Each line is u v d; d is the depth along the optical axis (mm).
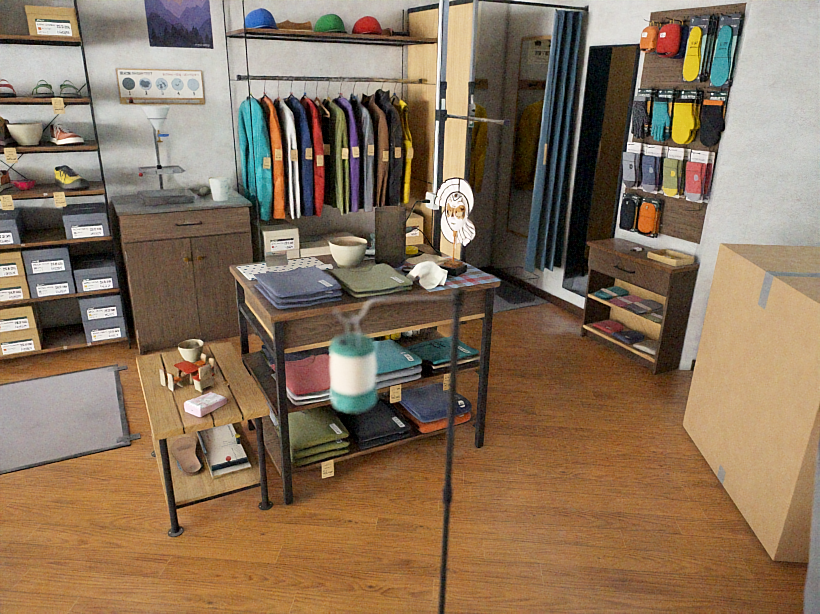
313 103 3684
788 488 2064
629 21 3578
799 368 2028
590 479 2557
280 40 3797
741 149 3108
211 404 2133
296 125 3682
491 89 4670
